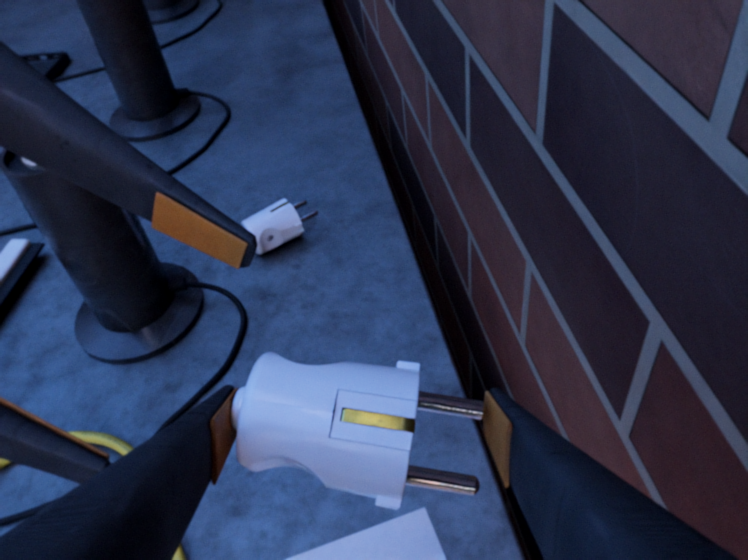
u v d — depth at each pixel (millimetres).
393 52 645
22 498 401
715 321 189
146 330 474
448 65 437
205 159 640
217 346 470
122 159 174
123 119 692
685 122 182
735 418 190
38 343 492
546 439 132
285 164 619
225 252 182
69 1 988
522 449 137
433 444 396
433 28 455
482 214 437
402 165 762
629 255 235
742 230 167
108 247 420
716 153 171
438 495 373
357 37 920
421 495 374
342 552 356
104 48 625
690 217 190
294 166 615
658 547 87
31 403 452
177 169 630
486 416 171
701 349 200
